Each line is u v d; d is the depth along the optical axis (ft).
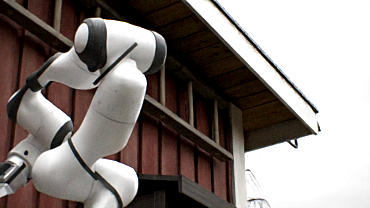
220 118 15.037
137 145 12.312
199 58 14.453
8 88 9.941
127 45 5.643
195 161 13.781
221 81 15.099
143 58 5.744
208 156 14.154
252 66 13.919
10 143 9.776
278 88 14.718
